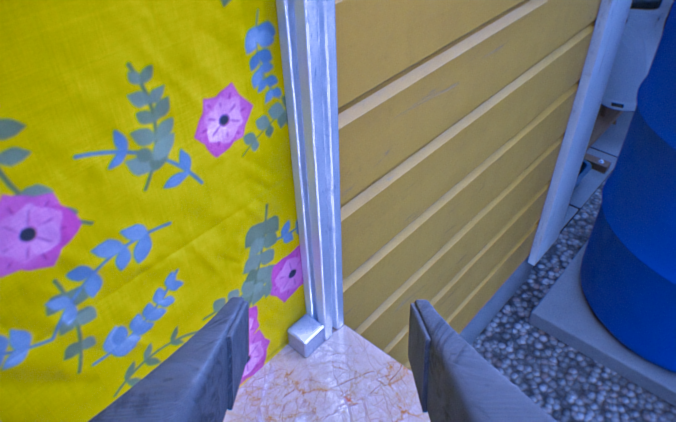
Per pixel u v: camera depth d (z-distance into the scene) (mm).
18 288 318
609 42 1117
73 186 318
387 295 854
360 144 610
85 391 394
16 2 253
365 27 528
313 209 476
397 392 547
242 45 369
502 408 86
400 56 595
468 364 102
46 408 372
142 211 365
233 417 530
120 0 292
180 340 452
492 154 957
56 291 339
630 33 1947
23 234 306
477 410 86
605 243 1342
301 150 449
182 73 342
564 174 1299
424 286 963
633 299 1275
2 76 263
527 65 883
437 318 125
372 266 770
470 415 85
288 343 593
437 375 107
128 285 383
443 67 678
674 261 1141
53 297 339
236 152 408
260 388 553
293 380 559
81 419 402
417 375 125
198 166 385
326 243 506
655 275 1190
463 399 90
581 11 969
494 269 1281
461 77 726
